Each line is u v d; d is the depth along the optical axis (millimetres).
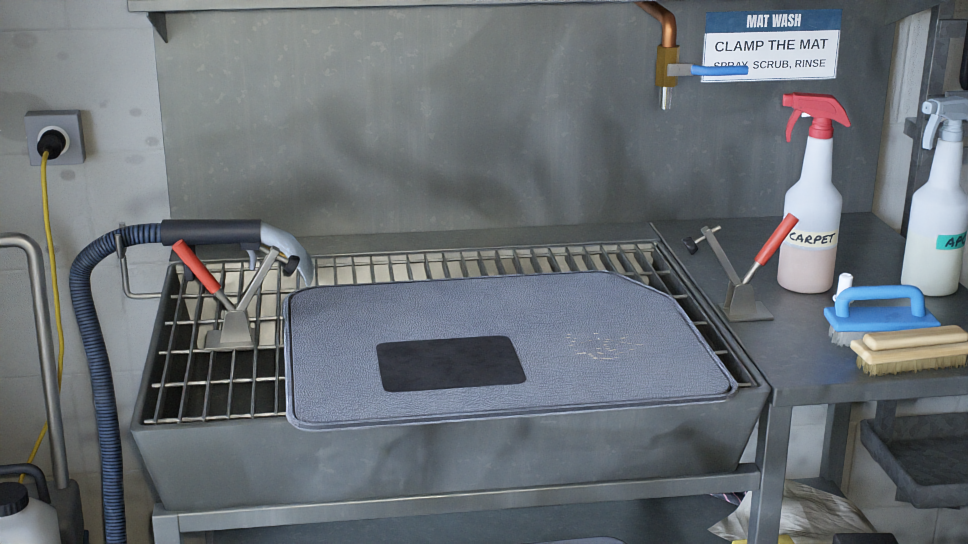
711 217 2295
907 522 2646
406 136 2159
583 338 1806
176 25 2037
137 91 2091
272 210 2176
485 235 2210
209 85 2081
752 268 1880
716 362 1742
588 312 1889
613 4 2122
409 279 2069
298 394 1647
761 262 1872
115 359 2265
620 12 2129
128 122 2108
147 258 2202
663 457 1728
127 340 2255
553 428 1672
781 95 2224
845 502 2416
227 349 1785
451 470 1689
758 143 2253
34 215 2146
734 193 2283
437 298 1935
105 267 2199
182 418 1615
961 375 1723
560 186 2232
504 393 1652
